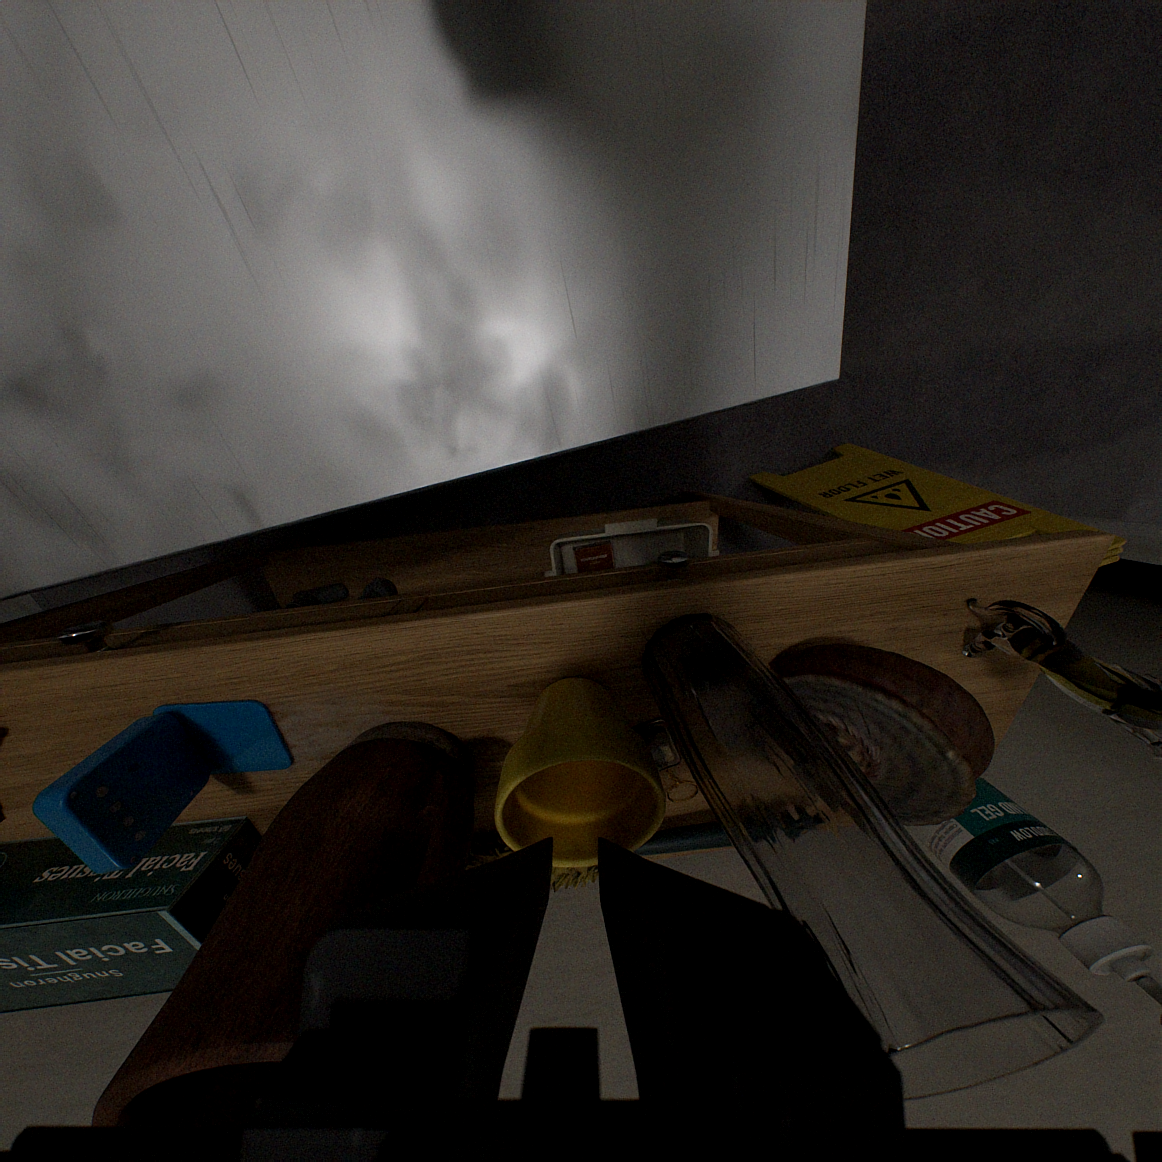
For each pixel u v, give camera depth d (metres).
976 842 0.245
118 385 0.208
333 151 0.176
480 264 0.198
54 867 0.276
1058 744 0.493
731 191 0.194
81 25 0.154
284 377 0.213
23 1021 0.335
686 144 0.185
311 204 0.183
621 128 0.181
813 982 0.057
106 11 0.153
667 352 0.223
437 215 0.189
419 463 0.239
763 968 0.059
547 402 0.230
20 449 0.217
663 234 0.199
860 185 0.755
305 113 0.170
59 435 0.216
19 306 0.190
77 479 0.226
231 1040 0.126
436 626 0.248
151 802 0.231
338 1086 0.052
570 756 0.181
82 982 0.274
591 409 0.233
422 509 0.962
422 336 0.210
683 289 0.211
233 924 0.159
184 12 0.155
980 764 0.207
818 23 0.171
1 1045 0.321
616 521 0.821
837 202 0.200
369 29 0.161
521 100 0.174
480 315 0.208
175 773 0.249
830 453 0.987
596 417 0.236
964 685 0.314
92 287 0.190
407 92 0.170
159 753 0.239
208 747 0.270
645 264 0.204
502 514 0.985
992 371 0.932
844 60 0.177
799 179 0.194
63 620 0.463
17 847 0.294
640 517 0.822
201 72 0.162
